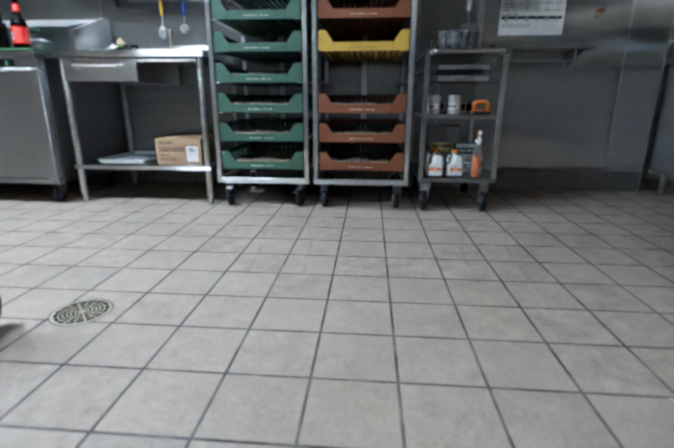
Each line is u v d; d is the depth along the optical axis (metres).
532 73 2.932
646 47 2.830
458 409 0.902
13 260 1.733
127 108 3.159
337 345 1.137
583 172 3.081
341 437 0.826
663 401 0.927
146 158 2.954
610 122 2.980
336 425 0.857
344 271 1.630
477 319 1.274
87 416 0.879
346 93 3.072
